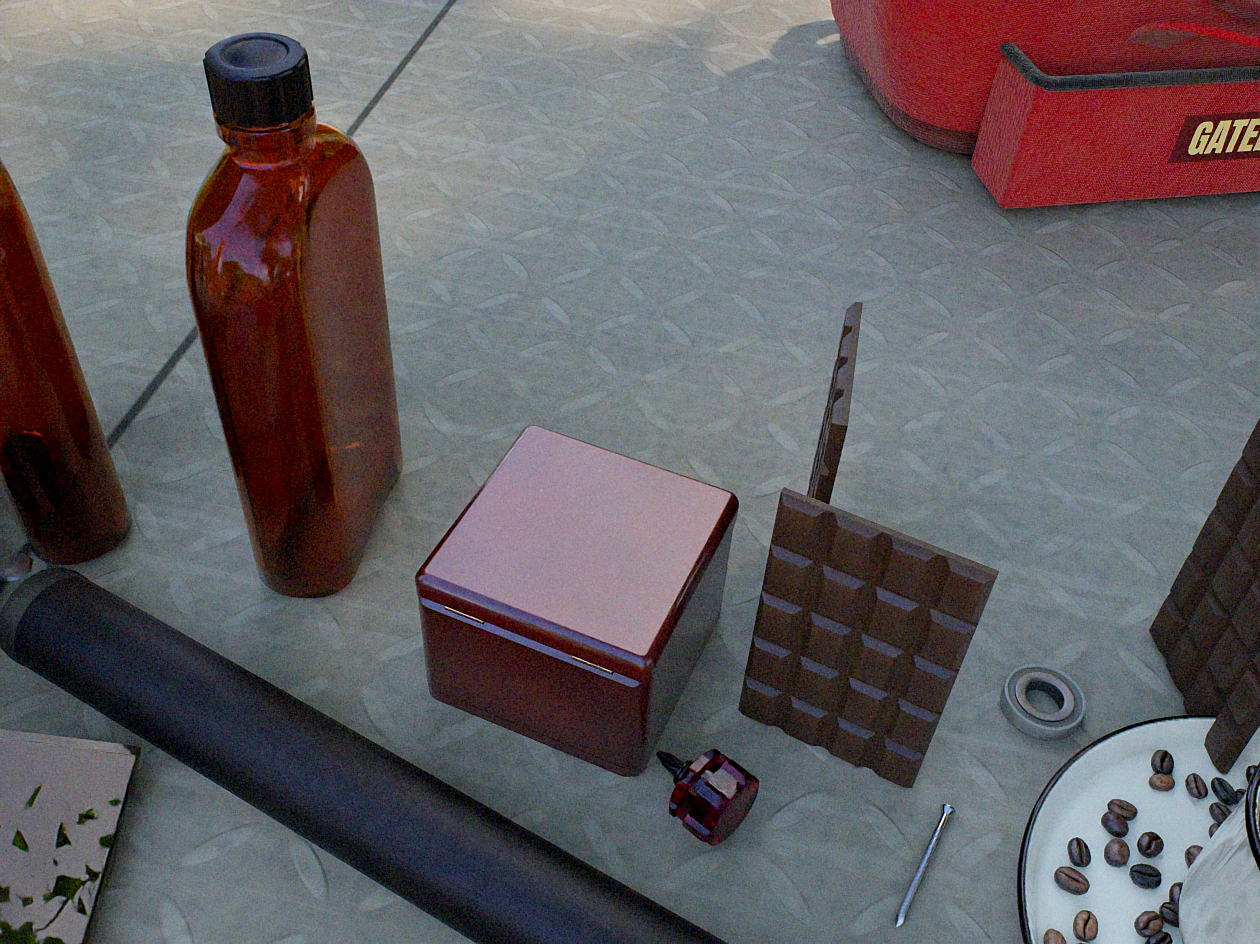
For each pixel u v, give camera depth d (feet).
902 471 1.881
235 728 1.368
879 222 2.359
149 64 2.653
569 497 1.484
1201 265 2.310
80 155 2.389
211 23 2.799
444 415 1.920
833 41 2.886
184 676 1.408
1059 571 1.753
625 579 1.398
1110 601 1.719
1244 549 1.447
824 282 2.214
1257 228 2.409
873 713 1.424
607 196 2.377
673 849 1.423
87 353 1.982
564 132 2.537
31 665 1.479
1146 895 1.399
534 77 2.695
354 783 1.324
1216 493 1.881
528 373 2.000
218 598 1.647
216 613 1.629
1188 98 2.236
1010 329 2.144
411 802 1.309
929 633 1.298
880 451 1.910
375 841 1.298
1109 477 1.894
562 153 2.479
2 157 2.371
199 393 1.928
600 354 2.042
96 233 2.212
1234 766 1.525
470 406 1.937
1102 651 1.656
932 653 1.315
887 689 1.393
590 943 1.218
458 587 1.379
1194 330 2.167
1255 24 2.178
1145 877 1.393
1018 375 2.056
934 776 1.508
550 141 2.510
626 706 1.381
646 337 2.079
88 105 2.521
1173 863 1.429
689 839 1.432
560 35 2.841
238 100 1.245
